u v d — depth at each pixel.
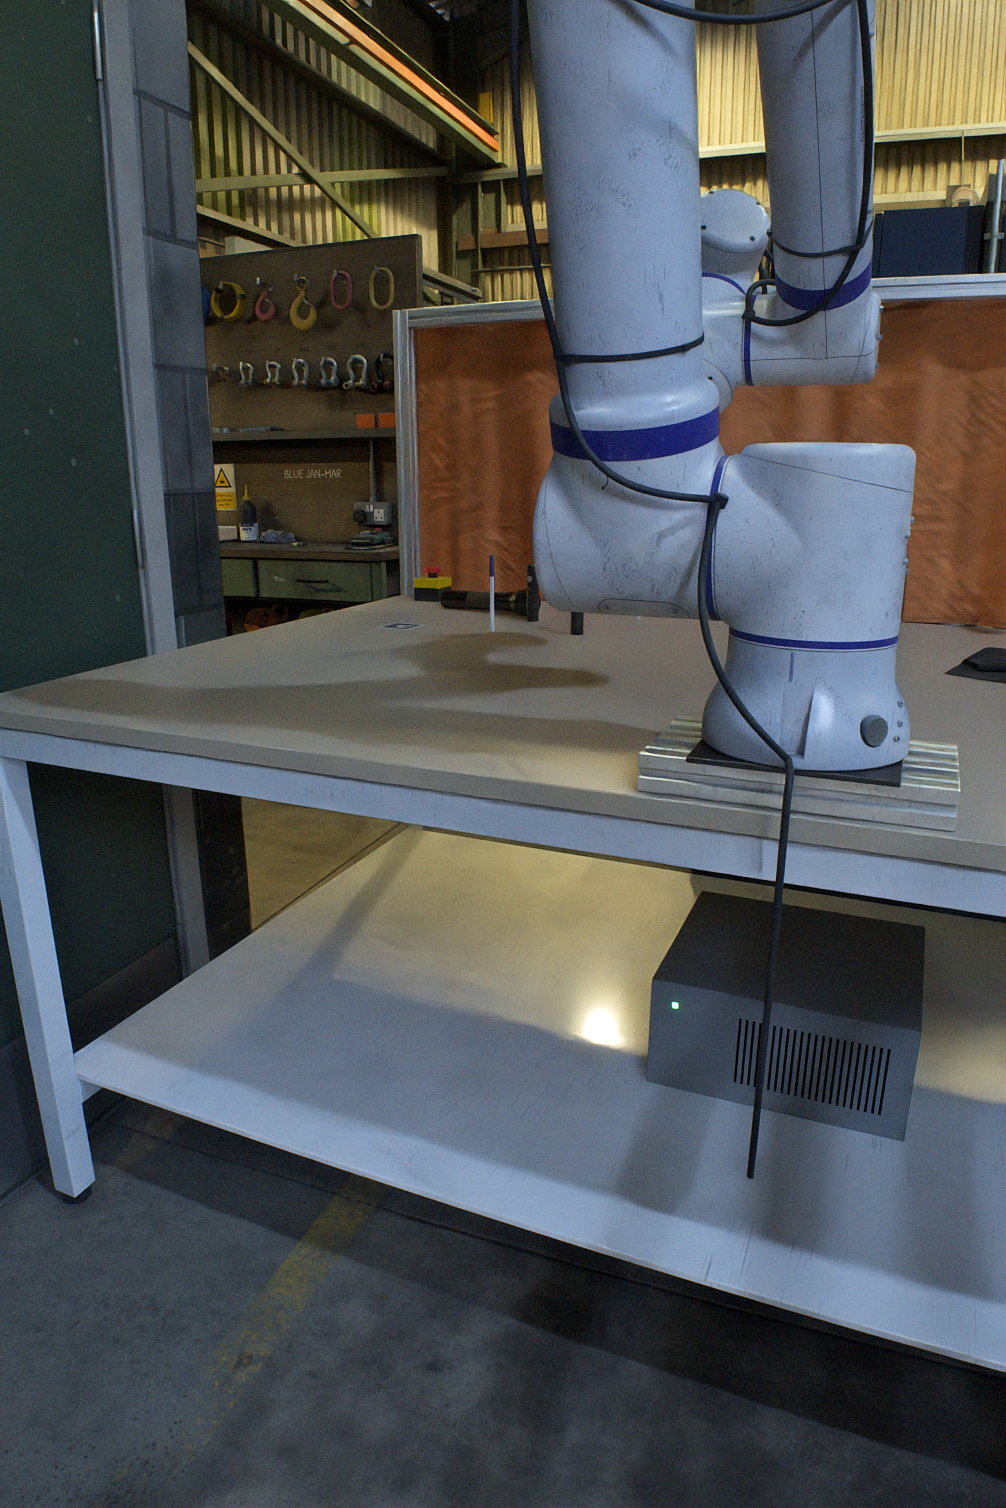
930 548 1.954
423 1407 1.205
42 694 1.361
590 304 0.786
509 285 11.791
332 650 1.680
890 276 2.705
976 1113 1.409
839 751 0.845
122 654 1.691
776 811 0.888
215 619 1.923
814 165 0.830
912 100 9.734
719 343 1.055
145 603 1.728
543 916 2.061
